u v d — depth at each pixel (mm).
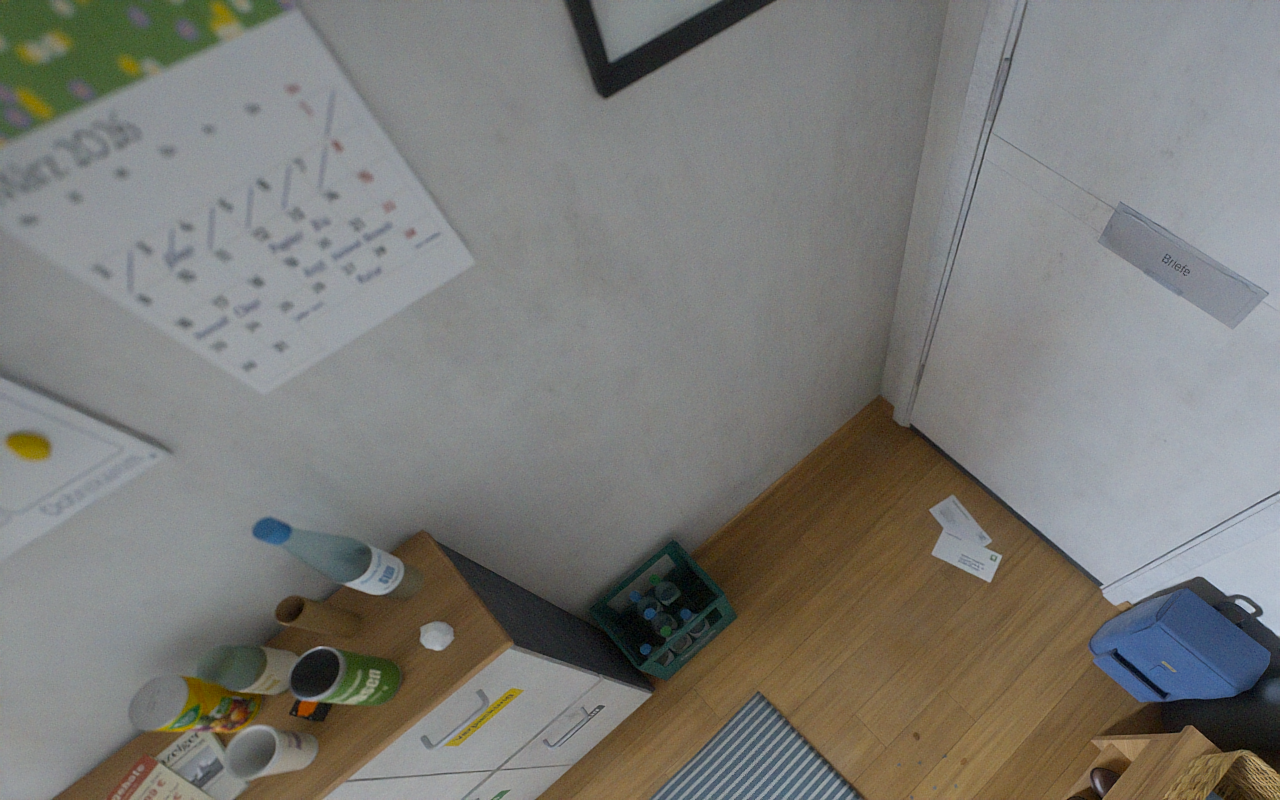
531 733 1149
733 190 866
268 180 493
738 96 760
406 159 555
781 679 1647
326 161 511
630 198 754
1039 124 930
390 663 794
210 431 600
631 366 978
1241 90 718
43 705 678
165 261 484
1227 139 762
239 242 508
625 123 680
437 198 597
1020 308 1218
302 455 686
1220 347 957
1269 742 1245
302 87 469
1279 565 1170
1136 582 1548
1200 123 772
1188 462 1165
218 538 685
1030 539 1783
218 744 771
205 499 644
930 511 1820
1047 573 1744
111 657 695
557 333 823
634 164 724
